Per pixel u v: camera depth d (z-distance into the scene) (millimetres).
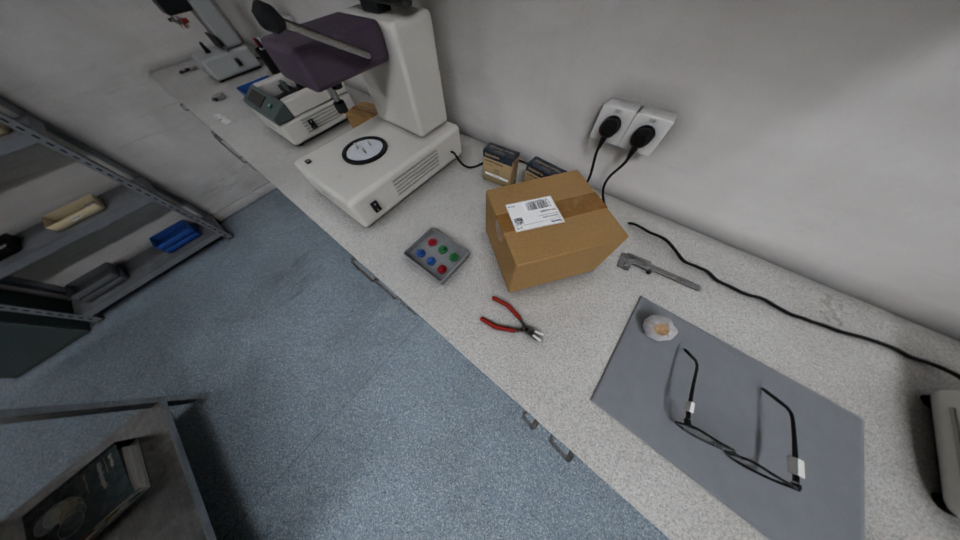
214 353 1345
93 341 1430
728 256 487
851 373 367
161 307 1527
